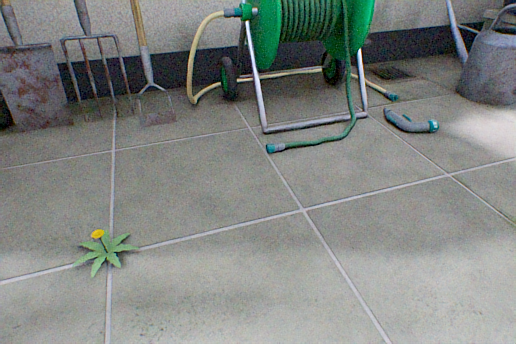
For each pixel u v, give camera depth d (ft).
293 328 1.958
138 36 3.520
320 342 1.891
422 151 3.494
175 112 4.258
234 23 4.666
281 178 3.142
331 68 4.832
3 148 3.579
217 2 4.446
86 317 2.020
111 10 4.115
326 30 3.825
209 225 2.638
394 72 5.422
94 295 2.141
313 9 3.489
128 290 2.169
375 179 3.109
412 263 2.331
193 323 1.986
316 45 5.233
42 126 3.912
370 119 4.081
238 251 2.426
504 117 4.111
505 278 2.228
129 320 2.003
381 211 2.760
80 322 1.995
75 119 4.116
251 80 5.078
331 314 2.028
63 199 2.899
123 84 4.638
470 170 3.232
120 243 2.492
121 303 2.094
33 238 2.536
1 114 3.779
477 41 4.297
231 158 3.404
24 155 3.467
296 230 2.592
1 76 3.591
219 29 4.647
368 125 3.957
